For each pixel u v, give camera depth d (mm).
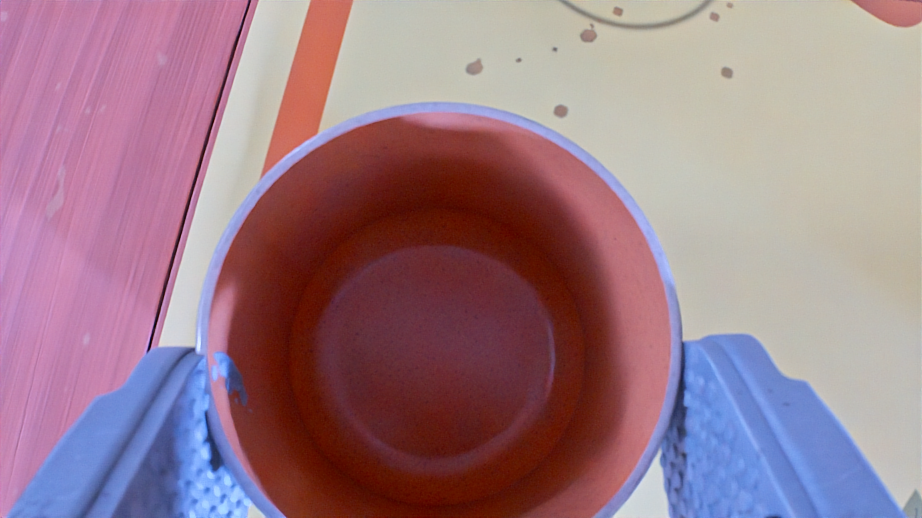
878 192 200
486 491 166
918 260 196
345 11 202
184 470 89
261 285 130
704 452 96
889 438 183
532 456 171
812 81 207
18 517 69
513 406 178
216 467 100
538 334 183
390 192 154
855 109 205
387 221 179
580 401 165
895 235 197
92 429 82
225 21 199
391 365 179
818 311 190
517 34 204
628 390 124
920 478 181
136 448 80
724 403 88
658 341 111
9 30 195
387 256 185
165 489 83
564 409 173
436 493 168
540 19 205
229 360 110
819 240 195
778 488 72
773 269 192
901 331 190
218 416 98
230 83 195
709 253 192
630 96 201
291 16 201
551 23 205
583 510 104
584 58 203
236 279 113
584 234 137
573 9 207
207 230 185
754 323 188
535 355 182
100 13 198
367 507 138
